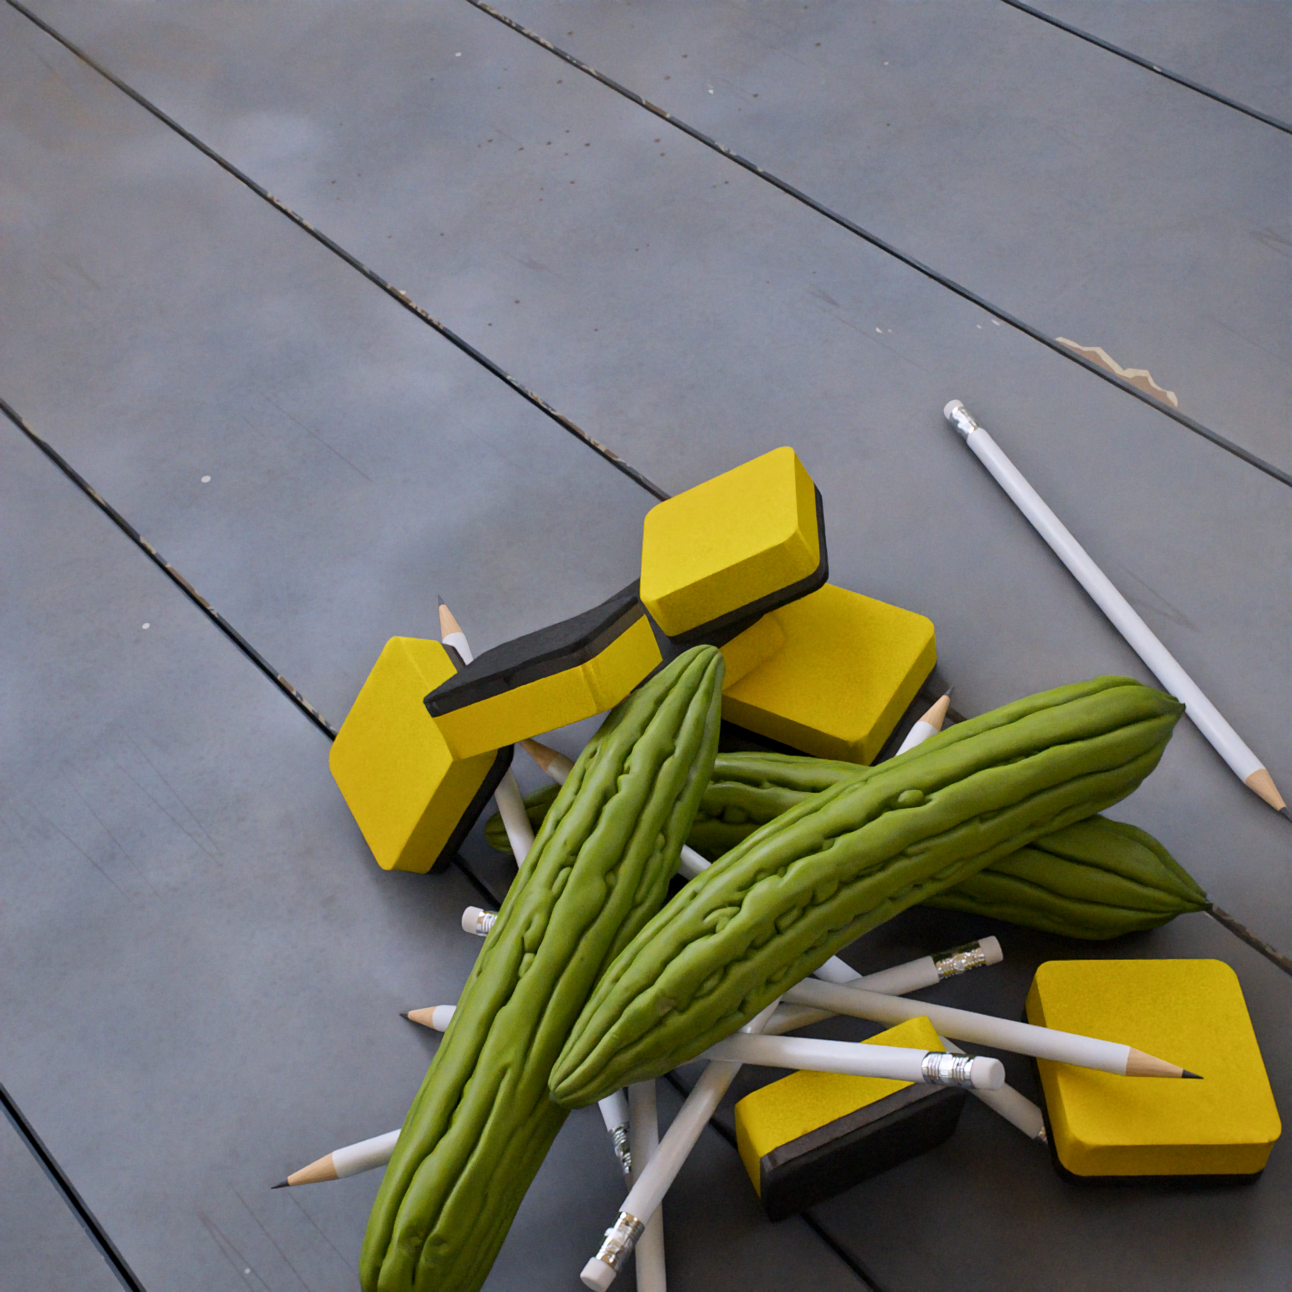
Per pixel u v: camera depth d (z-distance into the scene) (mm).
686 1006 469
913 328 713
